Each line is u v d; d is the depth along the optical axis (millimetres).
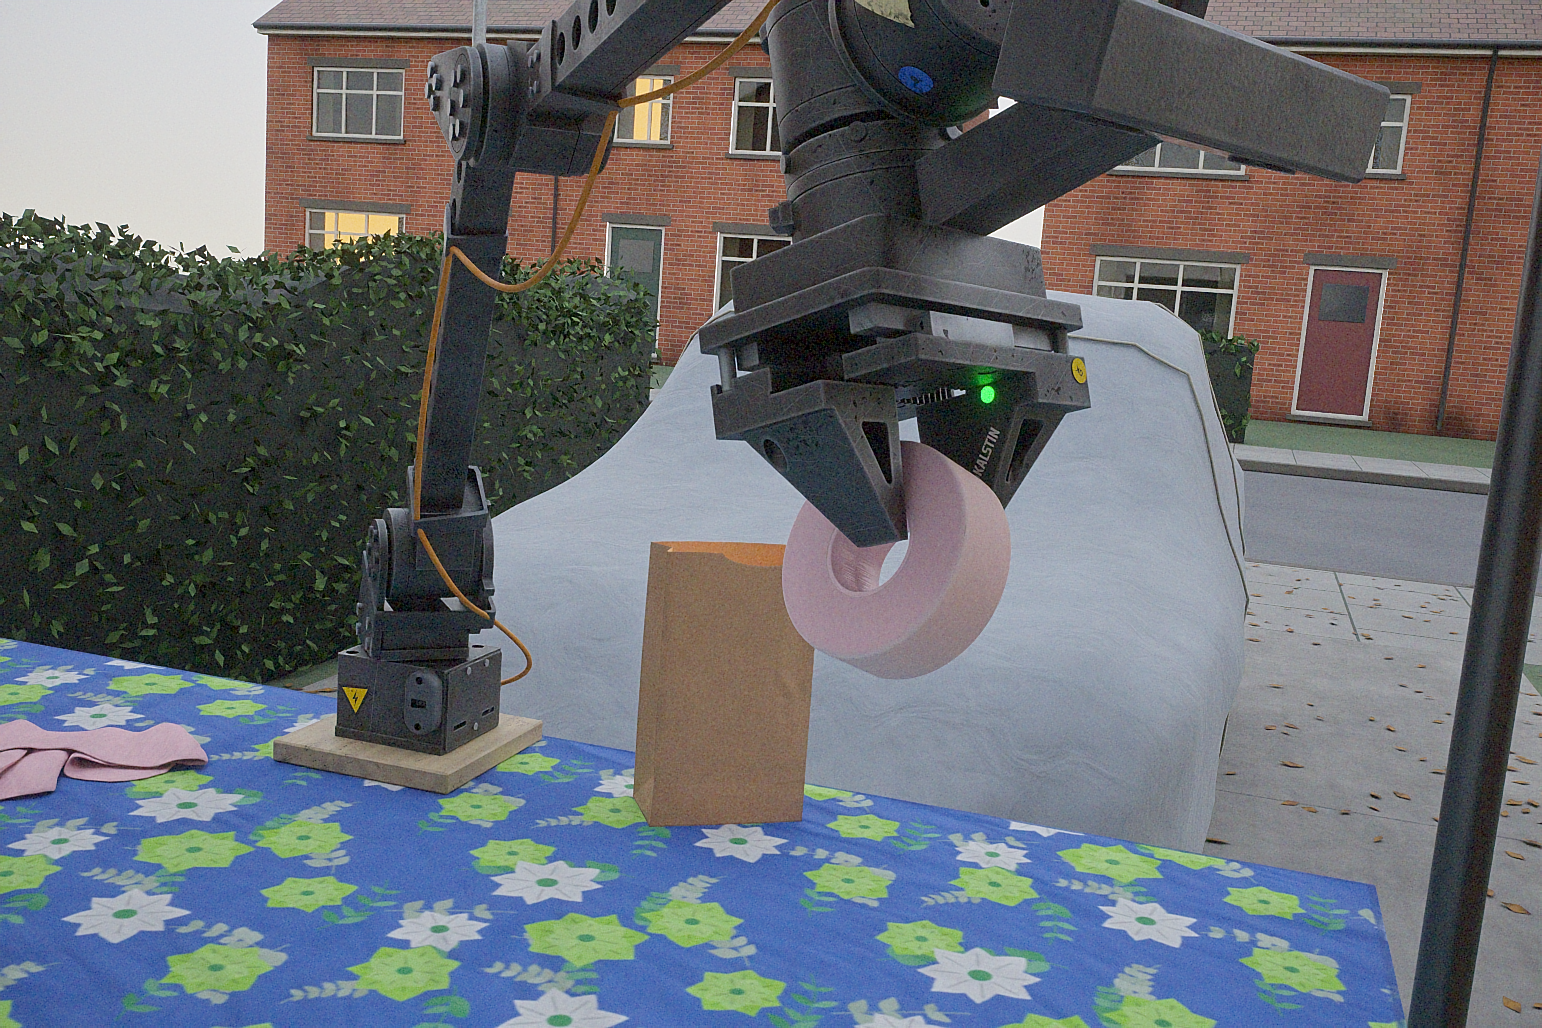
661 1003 777
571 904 892
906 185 420
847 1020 774
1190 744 2129
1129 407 3024
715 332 424
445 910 871
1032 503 2807
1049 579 2424
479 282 957
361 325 4577
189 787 1040
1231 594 2786
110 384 3644
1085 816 1993
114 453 3647
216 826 973
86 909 838
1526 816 4021
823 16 428
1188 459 2979
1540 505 463
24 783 1003
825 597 432
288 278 4545
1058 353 443
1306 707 5015
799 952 849
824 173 426
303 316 4380
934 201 416
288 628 4431
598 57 670
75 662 1329
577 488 2896
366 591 1105
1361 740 4656
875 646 412
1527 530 464
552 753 1172
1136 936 905
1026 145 388
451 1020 744
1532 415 459
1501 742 475
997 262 433
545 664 2245
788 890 936
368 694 1110
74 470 3554
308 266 4509
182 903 855
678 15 611
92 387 3527
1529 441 460
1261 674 5444
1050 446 2959
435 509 1054
